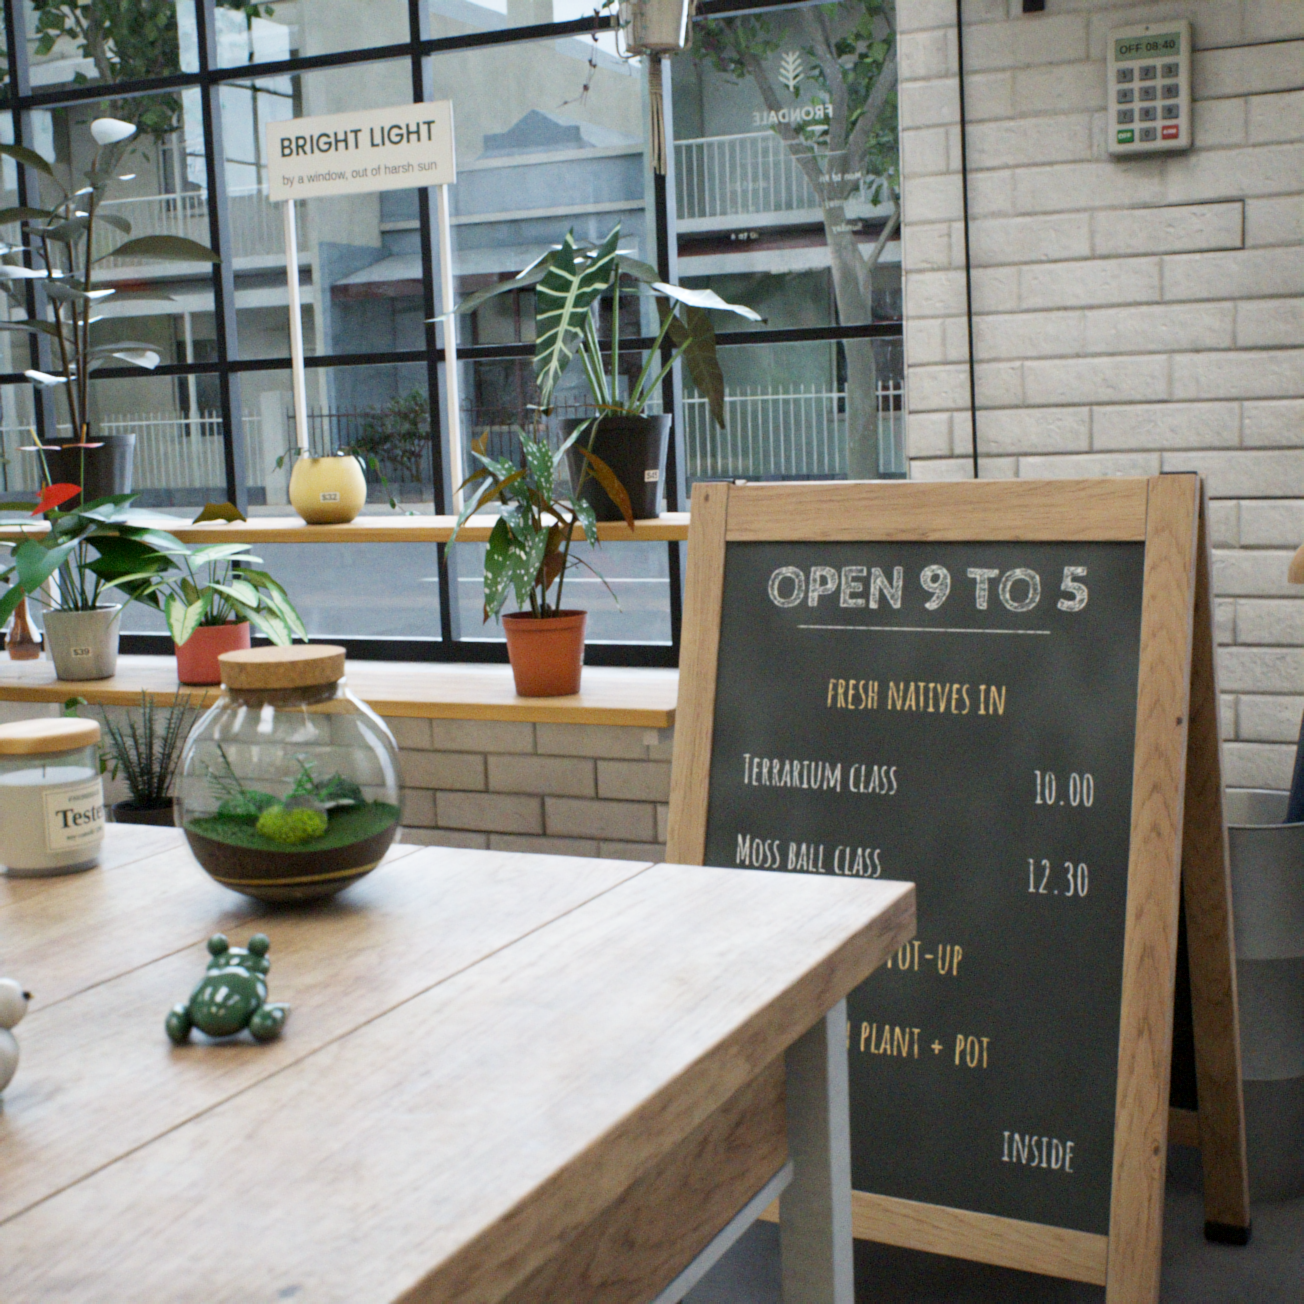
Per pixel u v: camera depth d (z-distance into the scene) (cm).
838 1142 109.6
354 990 94.3
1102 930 199.4
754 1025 88.7
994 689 207.8
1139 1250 193.6
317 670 109.0
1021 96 267.3
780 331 308.9
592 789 311.3
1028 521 207.3
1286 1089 241.4
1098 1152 197.3
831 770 216.3
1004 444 274.6
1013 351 272.4
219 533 300.8
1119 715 200.9
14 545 298.6
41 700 286.8
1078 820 201.8
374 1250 64.7
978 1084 204.2
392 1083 80.9
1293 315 255.5
